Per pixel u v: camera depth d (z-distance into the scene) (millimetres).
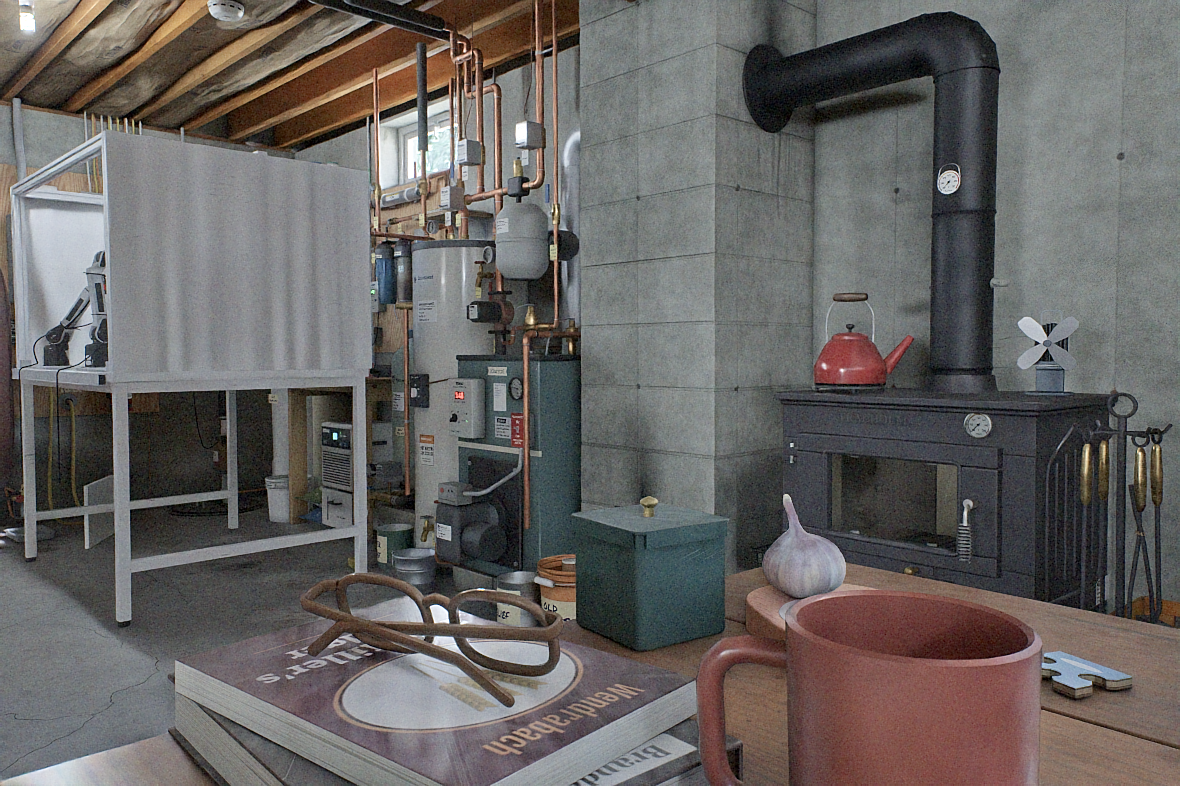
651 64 2804
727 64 2649
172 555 3146
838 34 2898
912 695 270
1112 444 2346
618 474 2963
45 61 4202
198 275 3160
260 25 3795
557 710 357
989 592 701
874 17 2805
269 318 3333
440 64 4490
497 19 3636
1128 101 2301
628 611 564
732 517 2725
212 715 397
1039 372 2177
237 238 3246
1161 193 2253
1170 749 431
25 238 3979
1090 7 2361
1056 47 2422
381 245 4794
